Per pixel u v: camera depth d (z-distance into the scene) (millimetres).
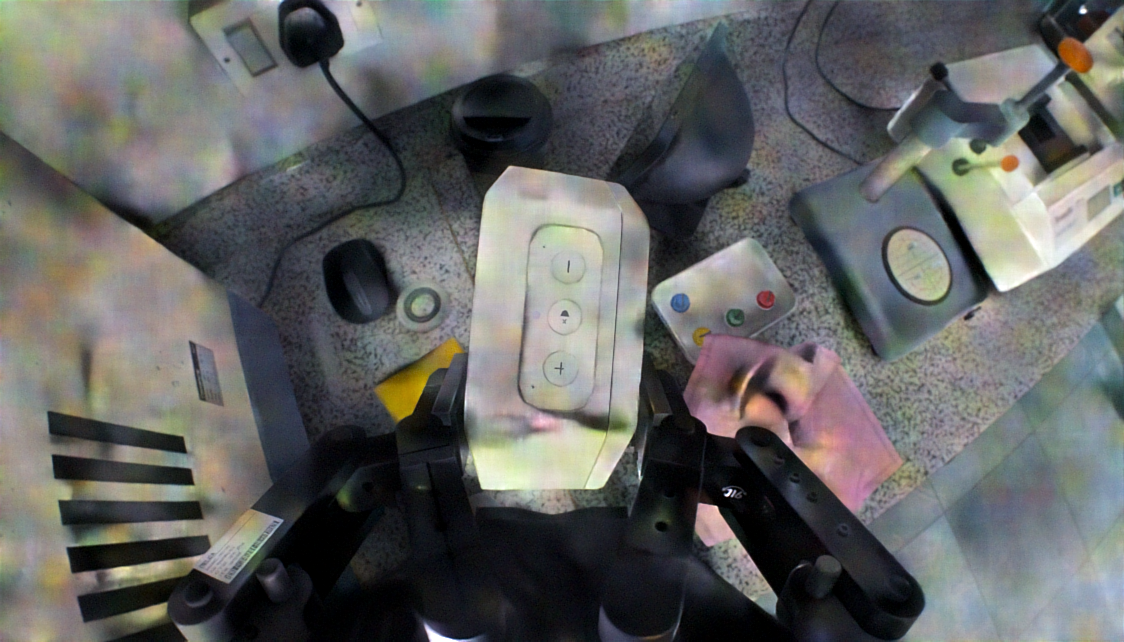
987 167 469
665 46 532
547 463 153
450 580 66
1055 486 1324
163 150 359
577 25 476
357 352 480
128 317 240
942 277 480
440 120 491
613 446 142
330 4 306
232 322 382
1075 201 439
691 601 73
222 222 453
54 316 180
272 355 431
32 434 147
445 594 64
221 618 63
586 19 472
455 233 526
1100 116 610
